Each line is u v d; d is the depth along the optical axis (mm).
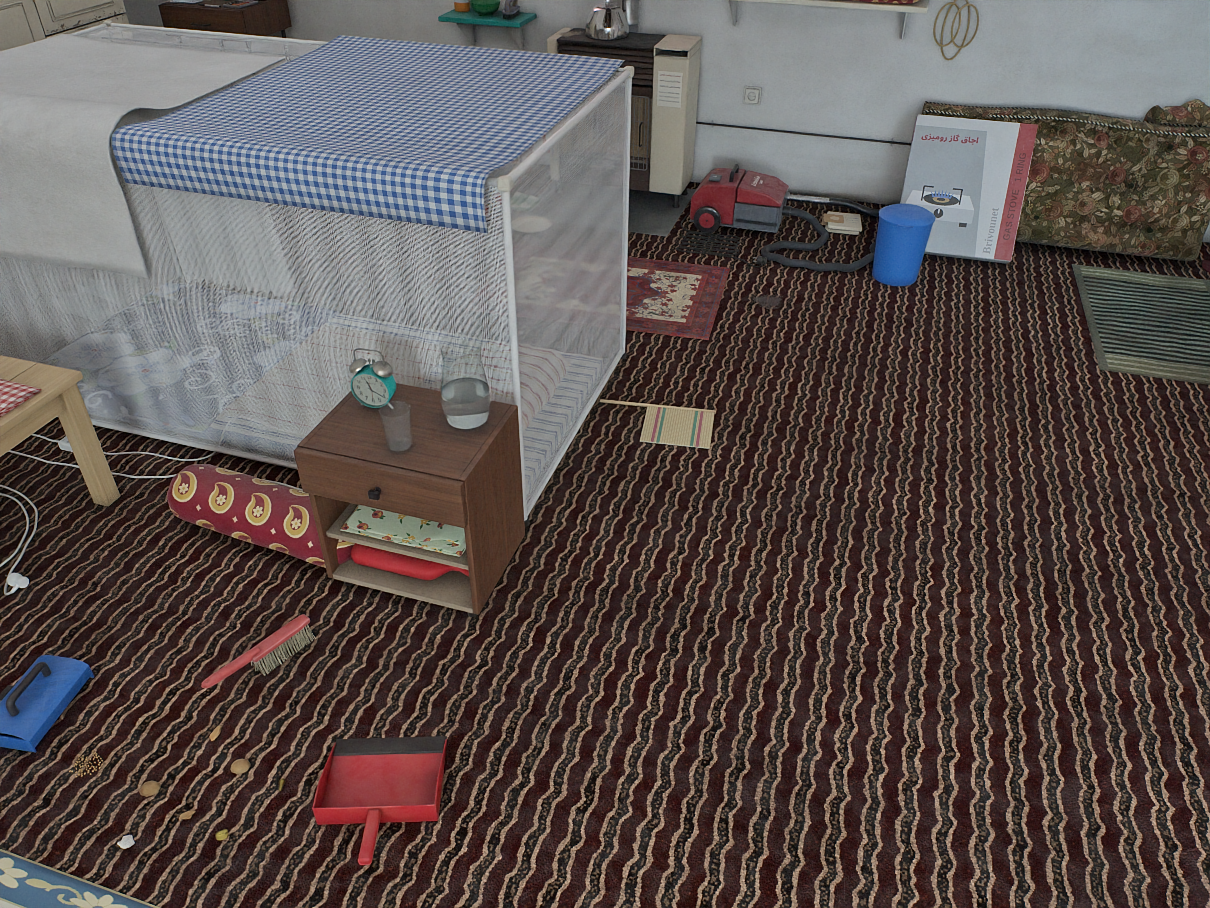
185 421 2810
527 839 1845
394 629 2290
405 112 2411
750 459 2852
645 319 3555
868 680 2167
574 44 4157
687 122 4229
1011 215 3876
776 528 2595
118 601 2364
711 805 1906
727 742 2029
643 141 4504
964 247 3929
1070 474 2796
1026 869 1798
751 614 2333
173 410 2910
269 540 2429
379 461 2079
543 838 1847
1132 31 3796
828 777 1959
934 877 1784
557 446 2774
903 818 1884
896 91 4199
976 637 2274
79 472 2791
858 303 3676
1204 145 3763
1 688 2141
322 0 4798
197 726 2058
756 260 3990
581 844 1837
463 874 1786
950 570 2462
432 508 2079
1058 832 1860
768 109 4417
